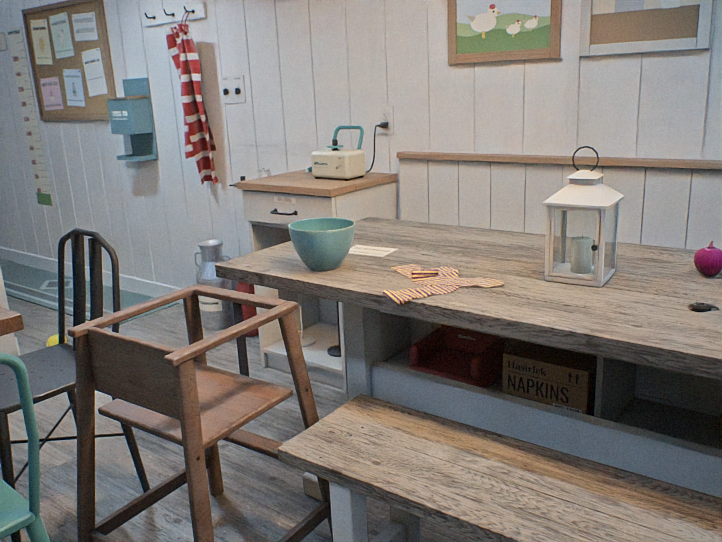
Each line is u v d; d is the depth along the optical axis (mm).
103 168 4191
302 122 3099
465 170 2588
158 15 3497
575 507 1244
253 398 1642
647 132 2201
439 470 1383
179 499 2095
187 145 3439
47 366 2013
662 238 2206
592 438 1735
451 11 2494
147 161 3895
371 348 2144
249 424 2540
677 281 1579
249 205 2801
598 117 2284
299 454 1468
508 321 1390
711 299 1447
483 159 2508
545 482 1326
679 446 1602
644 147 2218
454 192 2642
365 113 2870
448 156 2596
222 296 1752
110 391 1569
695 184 2106
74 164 4385
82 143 4266
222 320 3537
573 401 2196
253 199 2777
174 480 1928
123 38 3750
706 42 2018
